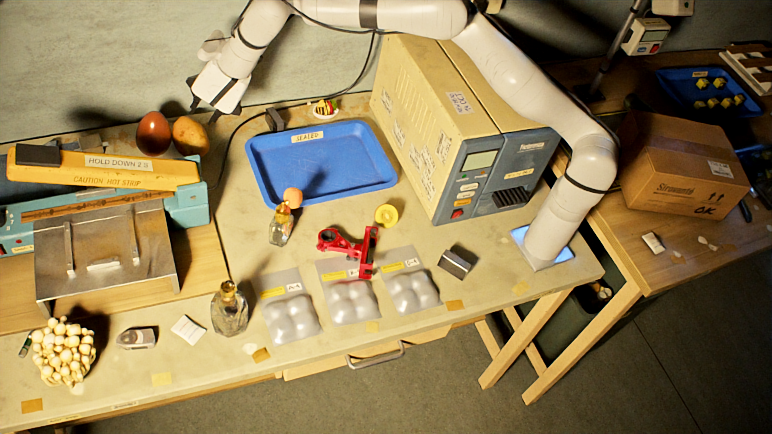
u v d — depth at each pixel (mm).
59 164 998
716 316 2260
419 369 1926
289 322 1114
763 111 1798
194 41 1320
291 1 1076
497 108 1232
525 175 1307
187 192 1147
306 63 1493
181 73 1375
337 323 1151
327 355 1118
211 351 1071
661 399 1977
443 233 1342
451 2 979
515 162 1250
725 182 1339
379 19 1020
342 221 1318
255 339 1102
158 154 1320
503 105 1243
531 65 1053
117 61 1281
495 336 2052
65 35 1180
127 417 1661
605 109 1675
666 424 1915
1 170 1246
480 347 2014
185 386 1019
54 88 1267
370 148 1461
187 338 1069
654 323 2191
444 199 1266
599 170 1093
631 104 1655
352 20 1037
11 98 1240
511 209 1405
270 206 1274
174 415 1693
